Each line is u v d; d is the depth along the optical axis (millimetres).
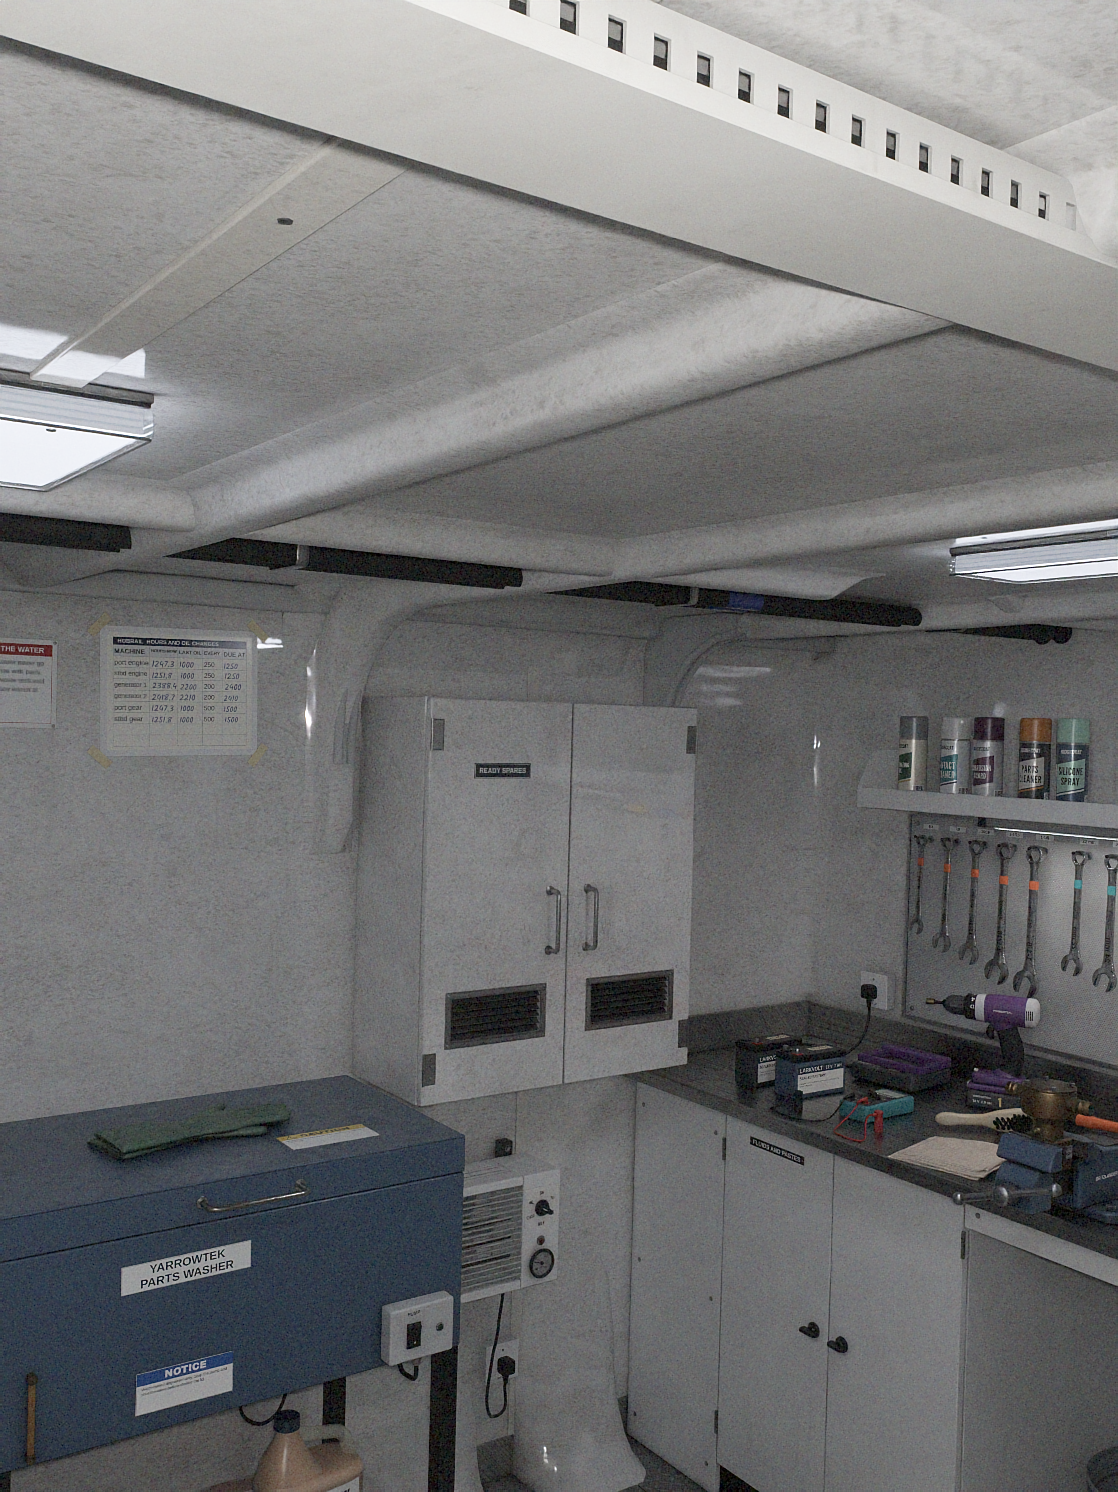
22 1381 1901
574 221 695
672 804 2882
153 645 2516
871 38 504
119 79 553
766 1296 2847
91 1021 2473
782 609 2435
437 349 940
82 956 2460
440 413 1085
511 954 2656
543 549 1840
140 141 612
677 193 559
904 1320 2544
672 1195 3101
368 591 2529
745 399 1058
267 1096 2516
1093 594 2331
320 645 2696
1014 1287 2528
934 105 556
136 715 2502
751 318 793
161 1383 2016
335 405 1115
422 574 2009
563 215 687
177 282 794
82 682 2445
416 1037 2561
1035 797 2866
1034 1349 2570
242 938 2636
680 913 2904
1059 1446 2626
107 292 832
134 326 886
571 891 2735
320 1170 2157
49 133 606
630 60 465
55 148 622
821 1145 2662
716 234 604
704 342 831
